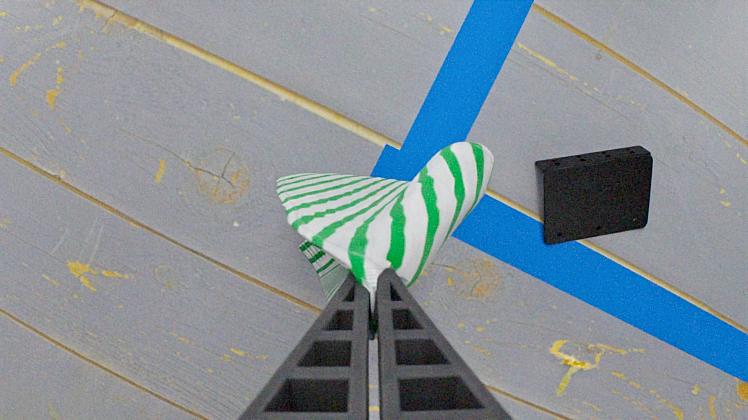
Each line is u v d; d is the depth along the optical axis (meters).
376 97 0.346
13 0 0.333
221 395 0.377
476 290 0.366
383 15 0.338
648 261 0.364
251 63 0.342
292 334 0.370
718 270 0.366
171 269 0.363
